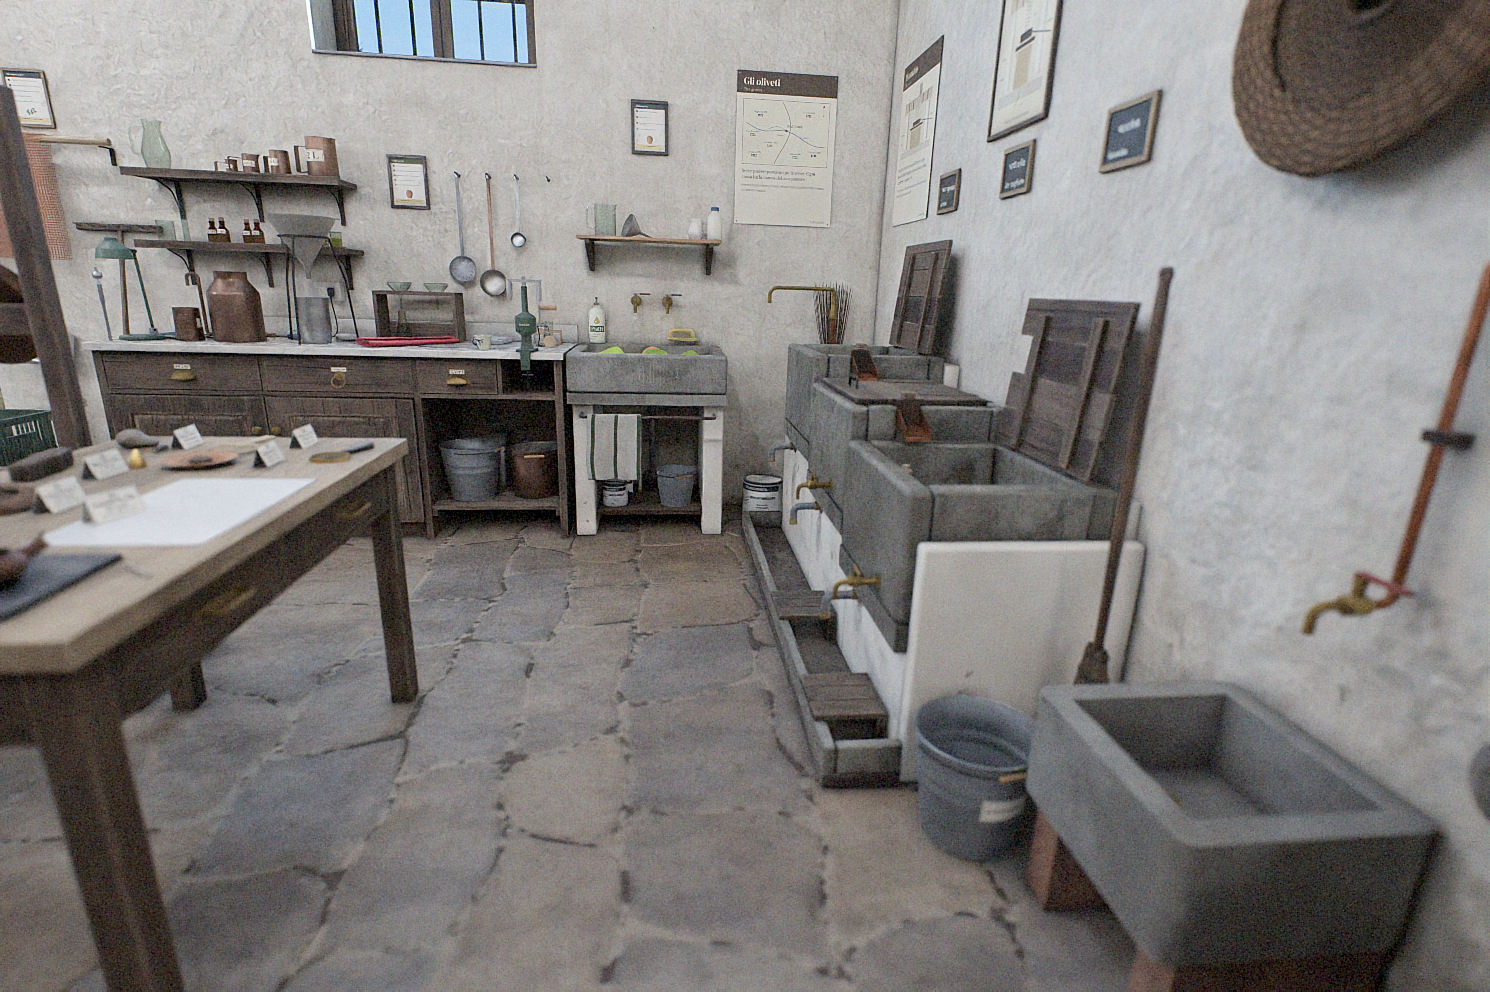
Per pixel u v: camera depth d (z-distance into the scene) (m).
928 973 1.339
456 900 1.462
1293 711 1.340
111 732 0.972
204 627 1.175
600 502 3.701
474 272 3.659
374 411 3.259
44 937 1.350
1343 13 1.157
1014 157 2.384
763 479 3.980
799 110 3.657
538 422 3.920
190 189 3.462
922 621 1.723
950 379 2.853
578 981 1.299
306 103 3.416
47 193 3.318
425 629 2.584
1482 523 1.030
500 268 3.712
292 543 1.454
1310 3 1.226
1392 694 1.157
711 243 3.555
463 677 2.281
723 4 3.495
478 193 3.604
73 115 3.327
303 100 3.412
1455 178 1.064
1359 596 1.106
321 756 1.886
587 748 1.953
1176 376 1.645
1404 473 1.139
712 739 2.009
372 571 3.073
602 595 2.911
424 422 3.333
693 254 3.799
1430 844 1.077
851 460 2.197
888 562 1.835
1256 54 1.309
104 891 0.994
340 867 1.538
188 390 3.167
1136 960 1.185
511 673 2.313
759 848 1.624
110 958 1.025
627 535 3.614
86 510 1.249
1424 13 1.037
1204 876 1.040
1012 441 2.118
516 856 1.577
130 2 3.234
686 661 2.424
